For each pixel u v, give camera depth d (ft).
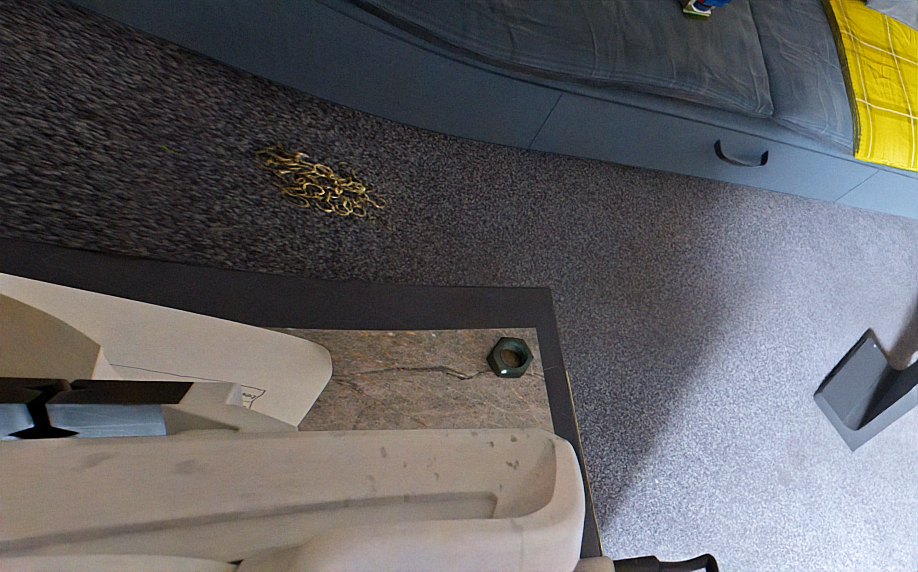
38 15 3.579
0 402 0.619
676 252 5.508
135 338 1.277
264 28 3.365
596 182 5.098
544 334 1.766
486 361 1.626
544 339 1.763
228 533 0.499
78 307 1.271
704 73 4.313
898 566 6.559
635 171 5.392
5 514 0.494
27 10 3.573
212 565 0.459
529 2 3.532
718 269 5.792
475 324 1.635
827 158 5.757
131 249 3.397
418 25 3.271
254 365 1.327
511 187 4.571
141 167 3.506
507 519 0.538
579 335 4.715
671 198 5.600
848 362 6.508
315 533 0.508
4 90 3.448
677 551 4.875
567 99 4.029
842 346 6.729
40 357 0.788
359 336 1.438
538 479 0.633
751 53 4.761
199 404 0.645
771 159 5.529
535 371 1.714
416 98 3.727
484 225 4.371
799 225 6.692
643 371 5.024
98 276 1.301
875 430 6.083
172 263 1.339
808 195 6.414
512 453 0.666
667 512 4.892
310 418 1.354
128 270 1.316
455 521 0.510
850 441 6.362
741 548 5.284
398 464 0.590
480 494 0.601
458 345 1.583
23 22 3.552
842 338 6.759
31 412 0.626
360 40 3.374
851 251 7.204
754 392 5.755
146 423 0.643
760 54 4.875
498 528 0.524
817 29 5.378
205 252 3.487
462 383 1.571
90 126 3.496
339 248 3.760
